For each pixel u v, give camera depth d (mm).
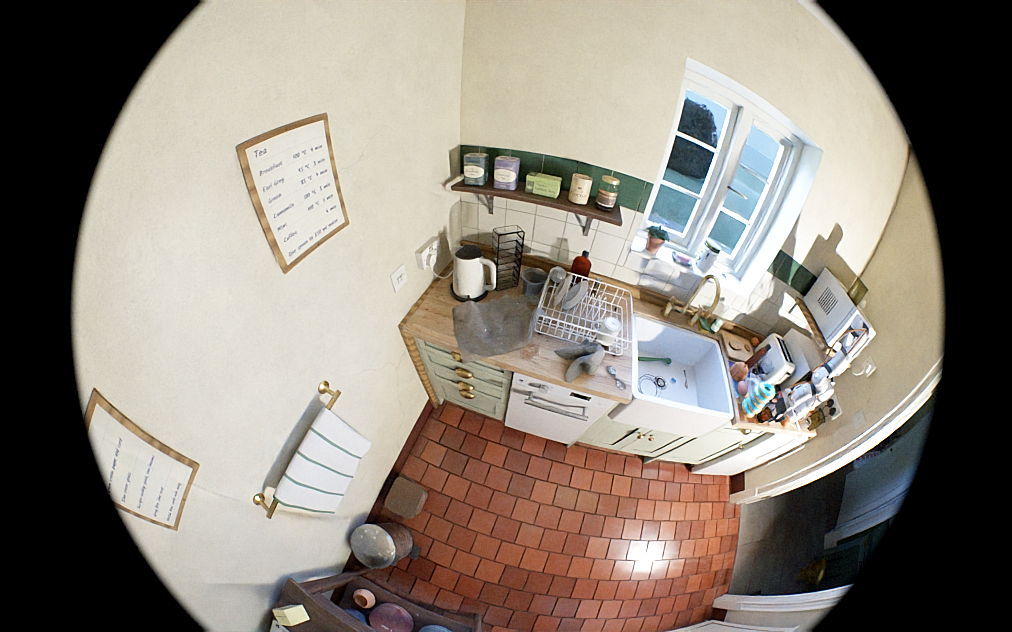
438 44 522
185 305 182
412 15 345
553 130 836
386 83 459
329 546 612
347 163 493
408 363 1173
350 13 200
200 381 221
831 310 507
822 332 561
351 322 715
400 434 1238
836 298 474
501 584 869
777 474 774
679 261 1033
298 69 213
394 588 751
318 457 522
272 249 367
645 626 526
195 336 211
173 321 156
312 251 483
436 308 1078
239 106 149
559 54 589
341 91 352
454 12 459
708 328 1079
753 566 563
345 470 646
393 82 478
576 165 914
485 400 1333
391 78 462
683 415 839
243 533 225
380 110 500
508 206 1156
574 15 441
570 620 667
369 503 972
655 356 1272
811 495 741
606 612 679
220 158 171
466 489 1291
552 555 1012
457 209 1209
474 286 1071
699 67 442
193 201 151
